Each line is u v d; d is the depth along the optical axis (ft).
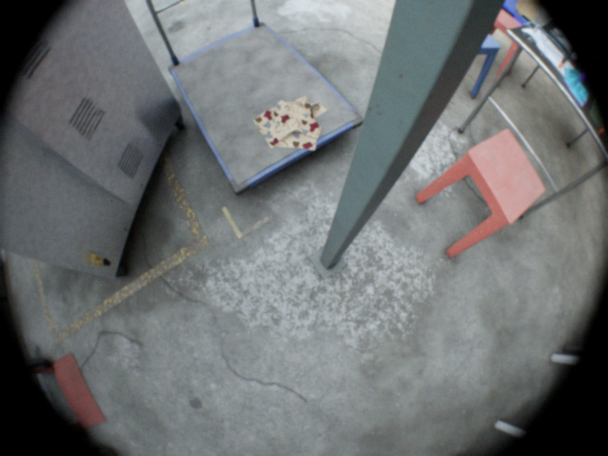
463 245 3.272
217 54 4.180
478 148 2.600
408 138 0.734
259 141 3.585
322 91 3.837
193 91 3.917
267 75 3.962
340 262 3.700
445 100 0.634
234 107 3.777
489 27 0.389
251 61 4.080
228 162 3.500
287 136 3.549
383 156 0.881
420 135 0.781
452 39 0.386
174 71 4.104
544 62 1.939
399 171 1.044
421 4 0.387
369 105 0.781
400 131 0.720
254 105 3.777
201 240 3.832
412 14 0.424
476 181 2.649
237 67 4.045
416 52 0.489
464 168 2.757
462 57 0.456
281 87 3.874
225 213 3.950
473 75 4.852
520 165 2.540
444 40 0.403
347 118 3.680
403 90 0.607
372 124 0.829
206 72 4.042
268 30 4.353
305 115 3.621
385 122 0.760
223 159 3.516
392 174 1.012
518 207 2.383
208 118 3.732
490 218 2.627
